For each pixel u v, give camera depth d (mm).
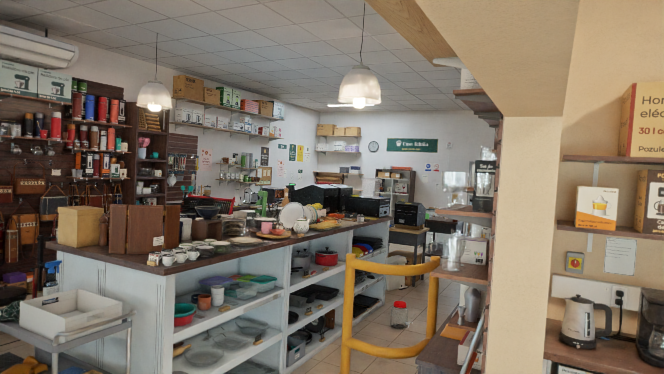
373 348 3239
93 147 5701
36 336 2079
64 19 4752
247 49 5590
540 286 1610
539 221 1608
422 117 10225
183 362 2808
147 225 2583
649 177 2080
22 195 5177
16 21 4923
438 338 2765
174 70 7098
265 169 9516
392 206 10312
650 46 2338
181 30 4920
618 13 2405
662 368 1968
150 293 2383
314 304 4136
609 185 2438
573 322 2169
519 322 1647
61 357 2598
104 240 2739
